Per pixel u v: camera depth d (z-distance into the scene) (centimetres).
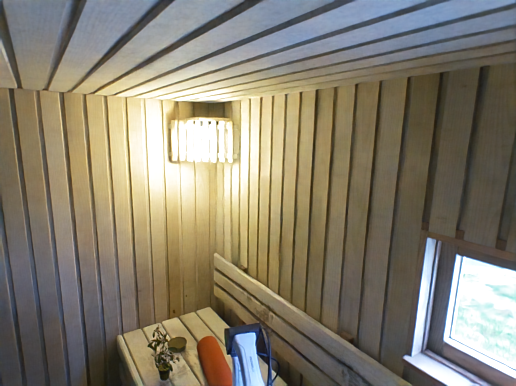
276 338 139.2
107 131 148.3
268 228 144.5
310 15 43.1
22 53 66.9
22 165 132.3
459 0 36.7
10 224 133.0
